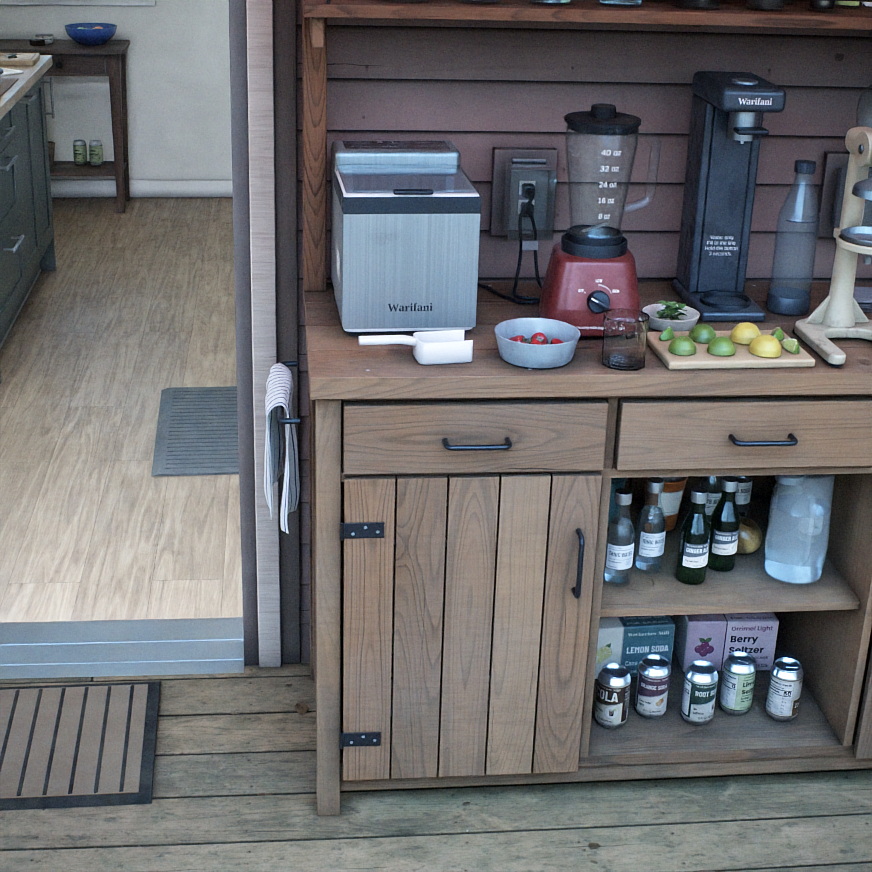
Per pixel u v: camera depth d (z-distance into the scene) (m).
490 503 2.574
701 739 2.897
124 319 5.618
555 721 2.768
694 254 2.859
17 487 4.172
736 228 2.847
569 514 2.599
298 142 2.893
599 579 2.679
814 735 2.920
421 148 2.749
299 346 3.056
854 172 2.604
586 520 2.607
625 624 3.066
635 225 3.023
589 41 2.876
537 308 2.837
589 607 2.678
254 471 3.134
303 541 3.225
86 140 7.341
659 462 2.577
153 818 2.796
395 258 2.582
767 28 2.892
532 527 2.601
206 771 2.943
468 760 2.782
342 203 2.546
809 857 2.742
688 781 2.959
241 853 2.709
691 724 2.946
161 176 7.452
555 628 2.688
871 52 2.940
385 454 2.516
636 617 3.095
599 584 2.683
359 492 2.539
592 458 2.561
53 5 7.070
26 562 3.750
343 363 2.512
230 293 5.969
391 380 2.459
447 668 2.697
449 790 2.910
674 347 2.553
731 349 2.554
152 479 4.251
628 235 3.042
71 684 3.225
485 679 2.715
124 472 4.291
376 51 2.837
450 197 2.552
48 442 4.482
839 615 2.901
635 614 2.750
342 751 2.826
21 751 2.966
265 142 2.854
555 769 2.811
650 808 2.872
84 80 7.225
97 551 3.820
